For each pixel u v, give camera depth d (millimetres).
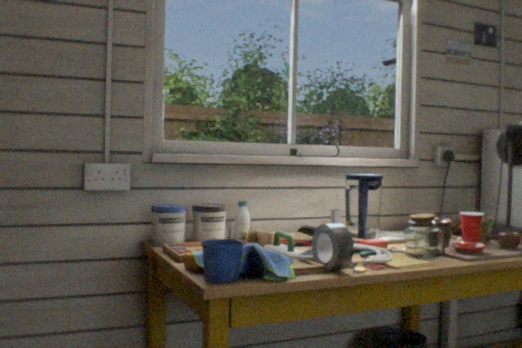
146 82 1789
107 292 1761
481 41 2419
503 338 2565
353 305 1376
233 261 1229
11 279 1633
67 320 1709
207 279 1237
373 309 1403
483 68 2433
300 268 1340
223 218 1772
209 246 1219
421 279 1468
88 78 1712
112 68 1740
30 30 1628
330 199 2109
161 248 1663
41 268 1670
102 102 1731
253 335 1992
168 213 1680
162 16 1839
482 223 1802
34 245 1659
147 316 1821
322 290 1334
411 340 2095
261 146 2019
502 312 2553
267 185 1992
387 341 2122
